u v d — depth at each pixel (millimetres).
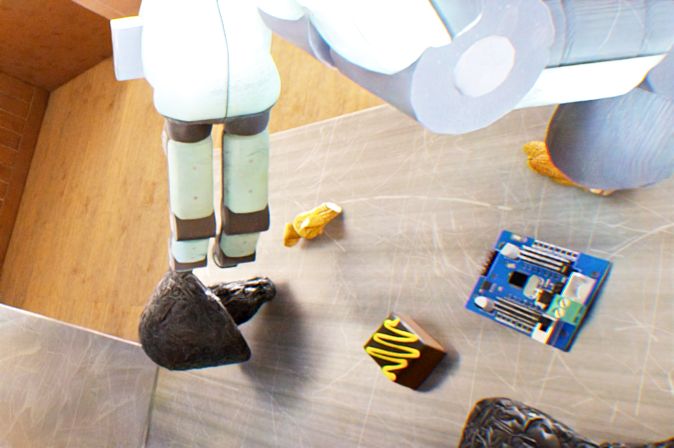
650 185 141
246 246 369
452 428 321
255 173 333
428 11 86
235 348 428
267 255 480
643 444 235
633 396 263
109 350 536
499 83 95
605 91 103
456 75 93
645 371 262
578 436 219
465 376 324
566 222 306
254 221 347
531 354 301
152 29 322
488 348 319
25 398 497
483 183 350
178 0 307
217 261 410
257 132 323
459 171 365
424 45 90
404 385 342
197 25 298
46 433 501
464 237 349
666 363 257
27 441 493
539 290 304
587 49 95
